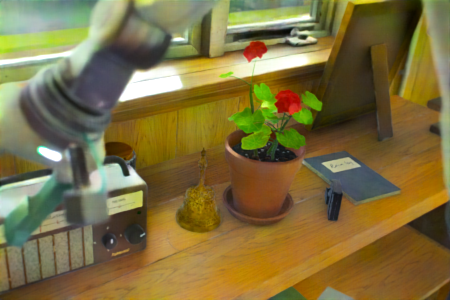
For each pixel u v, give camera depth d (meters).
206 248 0.919
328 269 1.521
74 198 0.370
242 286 0.843
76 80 0.375
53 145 0.390
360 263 1.559
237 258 0.903
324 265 1.026
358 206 1.084
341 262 1.555
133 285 0.822
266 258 0.910
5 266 0.752
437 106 1.825
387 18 1.301
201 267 0.874
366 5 1.214
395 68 1.477
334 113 1.413
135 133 1.159
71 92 0.379
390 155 1.305
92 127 0.395
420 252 1.633
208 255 0.903
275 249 0.934
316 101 0.966
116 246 0.852
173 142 1.241
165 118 1.195
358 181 1.155
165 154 1.240
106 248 0.823
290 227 0.997
